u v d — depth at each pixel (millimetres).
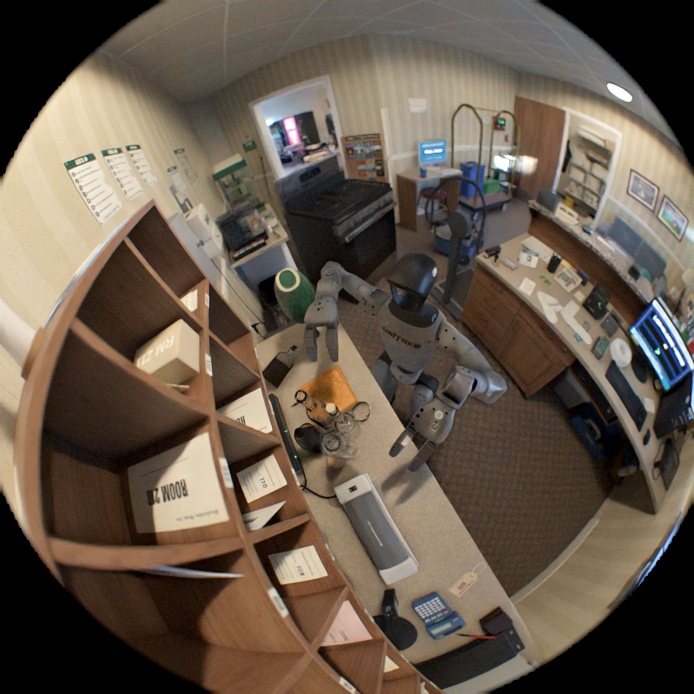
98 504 112
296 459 653
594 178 1888
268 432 396
